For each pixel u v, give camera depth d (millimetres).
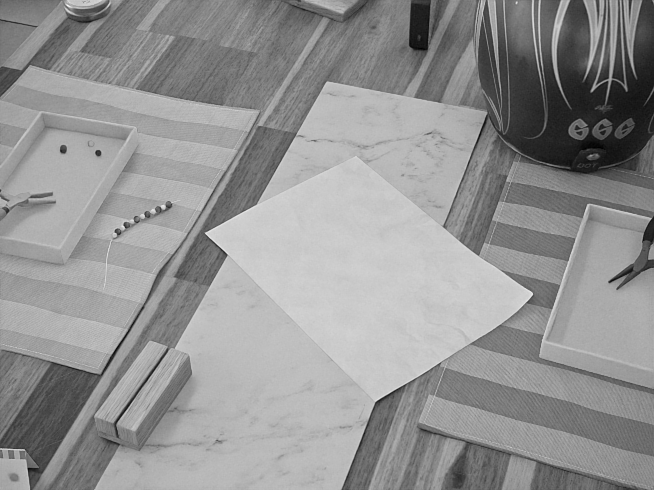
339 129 1391
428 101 1430
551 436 1063
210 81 1470
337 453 1050
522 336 1152
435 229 1262
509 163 1347
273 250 1241
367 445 1060
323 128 1393
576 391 1101
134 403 1055
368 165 1342
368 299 1187
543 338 1117
